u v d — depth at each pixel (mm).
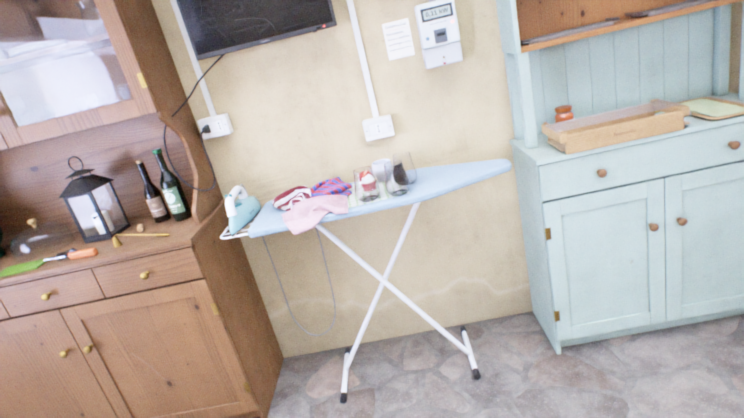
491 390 1884
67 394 1947
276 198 1865
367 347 2331
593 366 1881
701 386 1676
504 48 1820
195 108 1957
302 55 1879
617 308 1887
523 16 1811
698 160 1659
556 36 1698
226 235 2013
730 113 1618
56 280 1746
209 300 1773
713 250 1792
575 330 1916
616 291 1859
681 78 1885
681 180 1686
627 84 1895
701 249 1791
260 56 1882
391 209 2112
